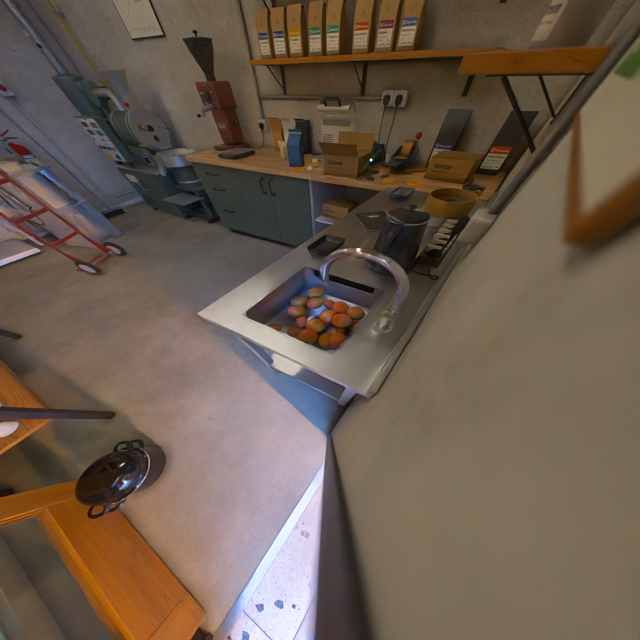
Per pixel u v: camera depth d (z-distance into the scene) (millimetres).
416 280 715
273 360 1199
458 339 172
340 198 1825
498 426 73
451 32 1066
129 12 1615
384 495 117
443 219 903
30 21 1834
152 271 2150
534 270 125
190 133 2295
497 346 108
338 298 859
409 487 100
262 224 2191
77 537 776
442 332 241
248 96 1733
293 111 1675
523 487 53
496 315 134
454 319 228
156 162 2371
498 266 202
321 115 1612
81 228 2280
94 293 1951
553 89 1069
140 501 992
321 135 1602
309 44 1247
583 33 333
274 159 1728
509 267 170
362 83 1361
